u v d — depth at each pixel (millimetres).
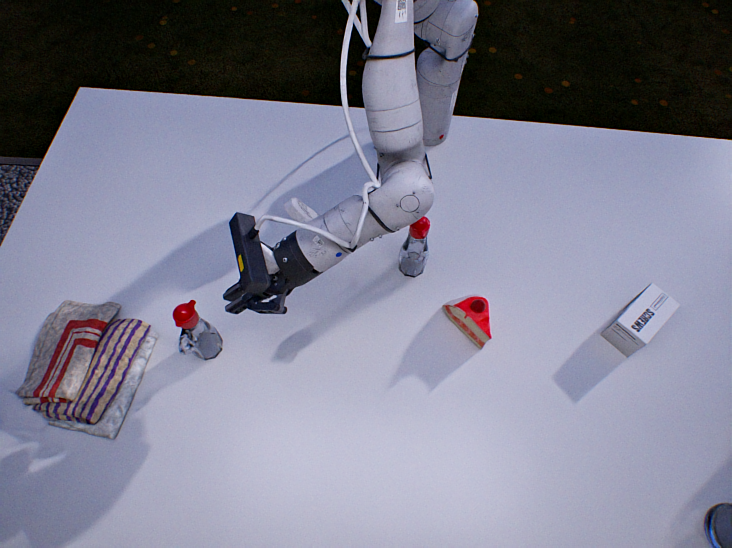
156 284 977
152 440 841
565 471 831
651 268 1016
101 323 886
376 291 979
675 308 895
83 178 1093
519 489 817
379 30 577
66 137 1146
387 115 618
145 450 833
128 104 1198
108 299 960
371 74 601
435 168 1124
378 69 593
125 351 872
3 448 829
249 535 778
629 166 1139
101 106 1193
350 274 995
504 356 923
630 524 795
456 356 921
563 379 905
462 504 805
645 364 920
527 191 1100
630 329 875
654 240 1047
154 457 829
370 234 706
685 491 819
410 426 861
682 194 1105
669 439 858
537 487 819
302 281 749
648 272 1011
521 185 1107
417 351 924
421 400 882
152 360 906
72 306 940
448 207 1075
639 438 858
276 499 803
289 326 942
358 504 802
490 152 1149
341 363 910
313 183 1098
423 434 855
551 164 1137
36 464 819
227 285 979
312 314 954
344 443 846
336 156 1134
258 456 833
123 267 993
